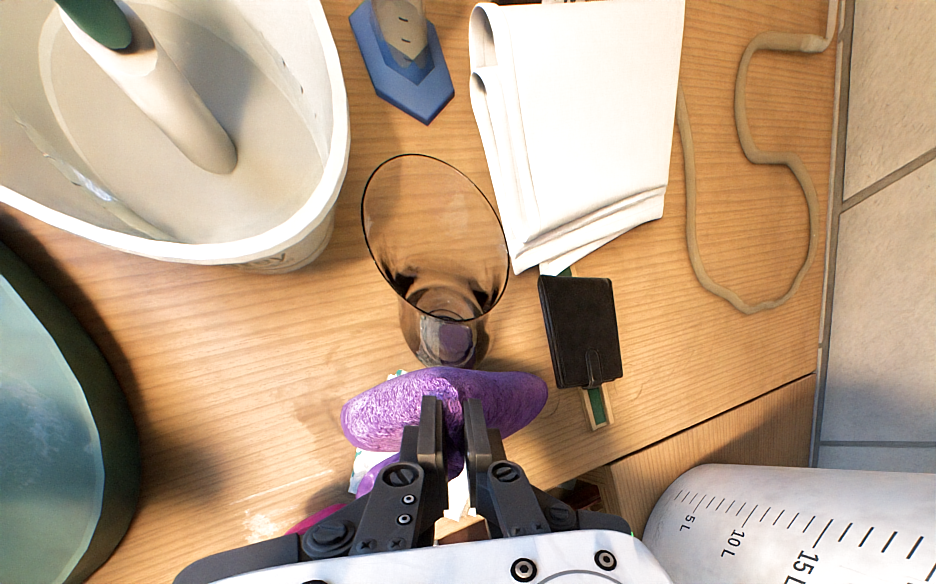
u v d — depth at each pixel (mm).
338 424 237
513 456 310
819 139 364
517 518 66
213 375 197
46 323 145
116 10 107
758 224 361
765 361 439
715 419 427
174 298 179
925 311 378
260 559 51
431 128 208
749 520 283
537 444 318
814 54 326
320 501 247
